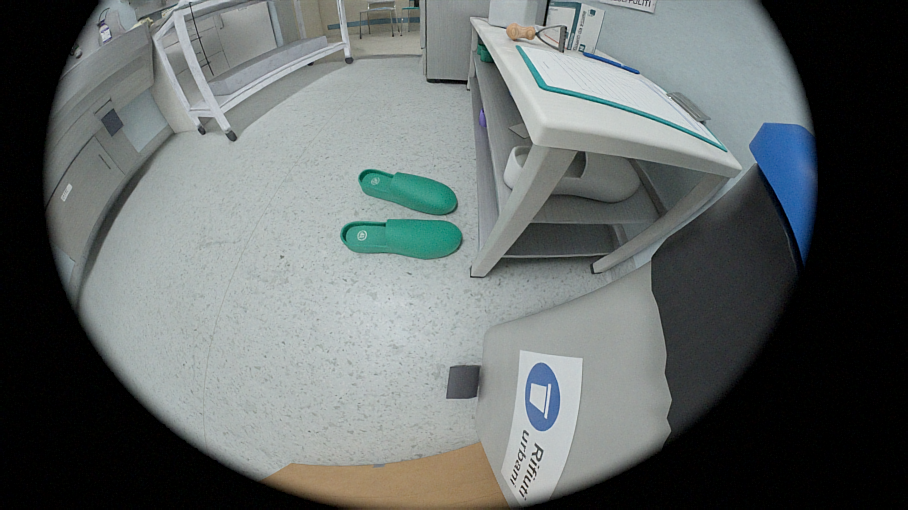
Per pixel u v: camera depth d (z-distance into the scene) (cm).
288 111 106.5
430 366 33.2
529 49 30.3
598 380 6.0
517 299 43.6
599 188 30.4
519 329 20.6
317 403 23.9
